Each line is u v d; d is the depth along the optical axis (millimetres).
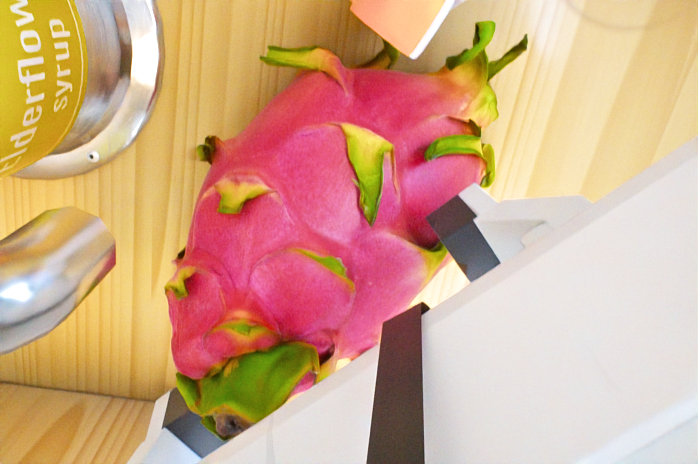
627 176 205
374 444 65
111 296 230
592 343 67
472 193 129
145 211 216
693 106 196
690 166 79
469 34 189
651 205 78
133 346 239
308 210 131
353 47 191
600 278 73
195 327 130
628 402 58
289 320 130
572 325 70
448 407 72
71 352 241
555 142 202
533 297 78
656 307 65
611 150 202
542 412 64
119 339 238
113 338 238
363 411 81
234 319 124
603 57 190
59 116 155
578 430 59
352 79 151
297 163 134
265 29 190
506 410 67
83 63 159
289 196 132
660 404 56
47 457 212
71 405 239
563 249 82
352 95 145
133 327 236
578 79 193
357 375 88
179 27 191
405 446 61
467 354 77
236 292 128
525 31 188
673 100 195
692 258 67
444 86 164
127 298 231
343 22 189
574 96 195
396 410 69
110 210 216
